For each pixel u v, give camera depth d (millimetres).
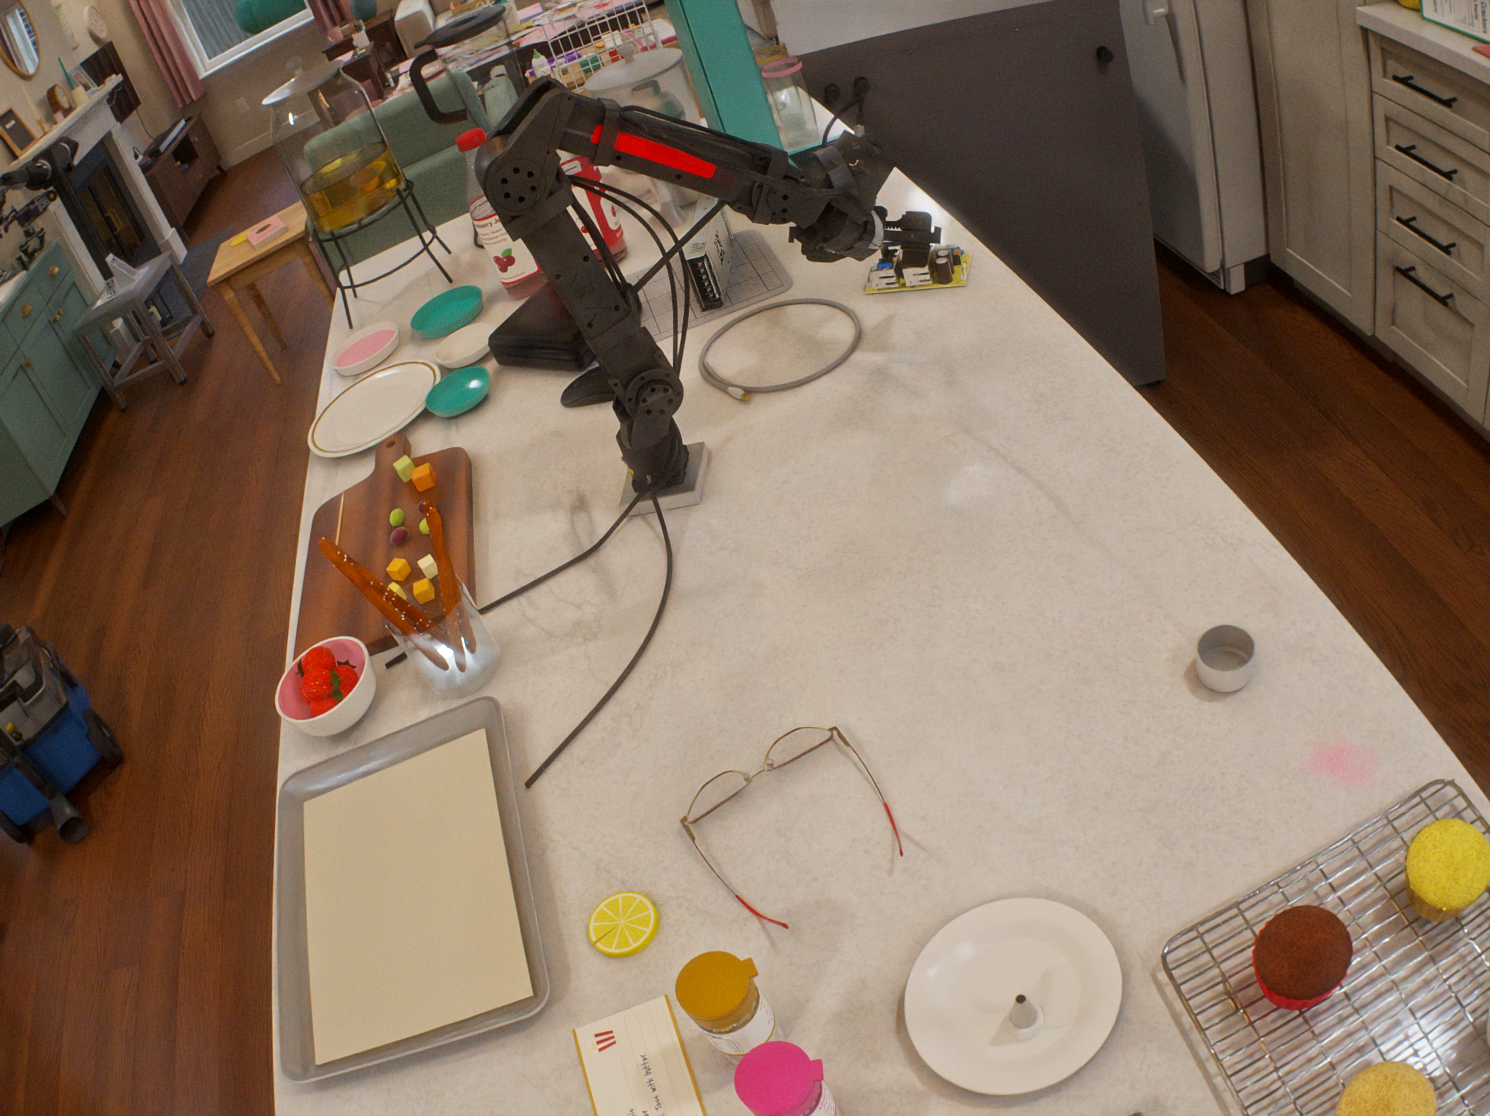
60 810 2420
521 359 1466
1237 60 2246
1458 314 1902
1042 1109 618
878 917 761
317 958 860
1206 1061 603
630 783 918
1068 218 2215
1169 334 2640
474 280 1771
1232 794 736
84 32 6061
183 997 2009
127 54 6669
